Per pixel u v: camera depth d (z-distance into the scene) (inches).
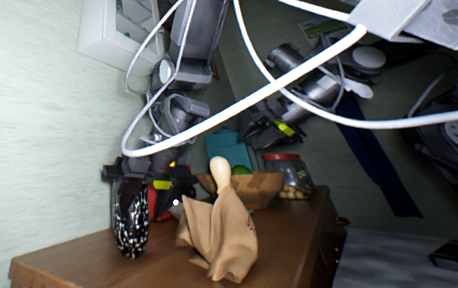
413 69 56.20
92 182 22.48
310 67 4.28
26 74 21.64
